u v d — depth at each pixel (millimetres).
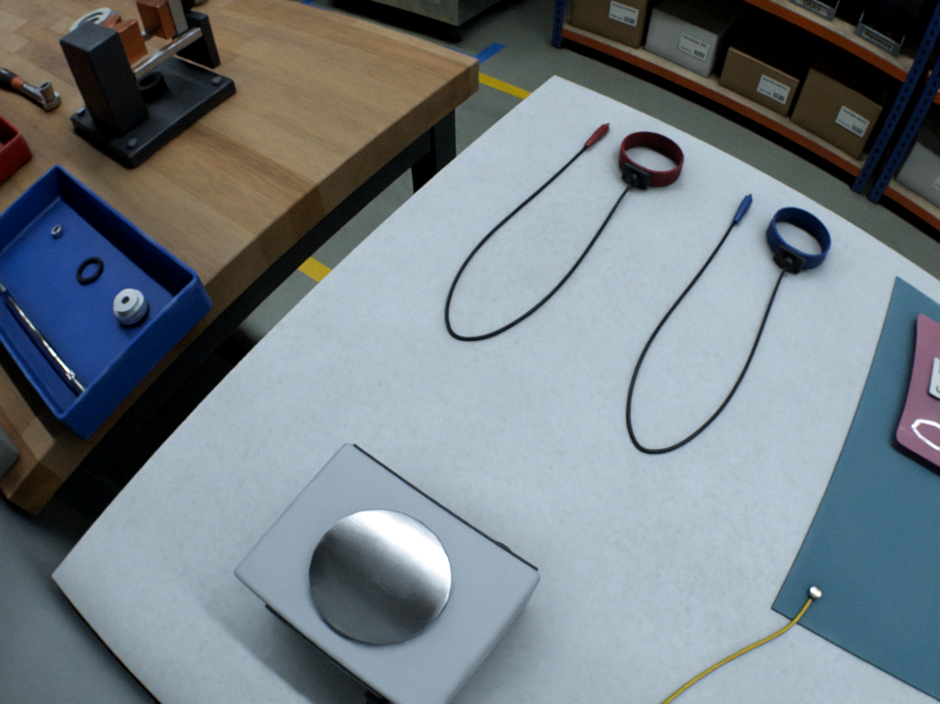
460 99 746
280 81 711
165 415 1438
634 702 353
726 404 464
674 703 351
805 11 1570
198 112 670
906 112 1899
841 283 530
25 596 320
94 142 668
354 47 747
